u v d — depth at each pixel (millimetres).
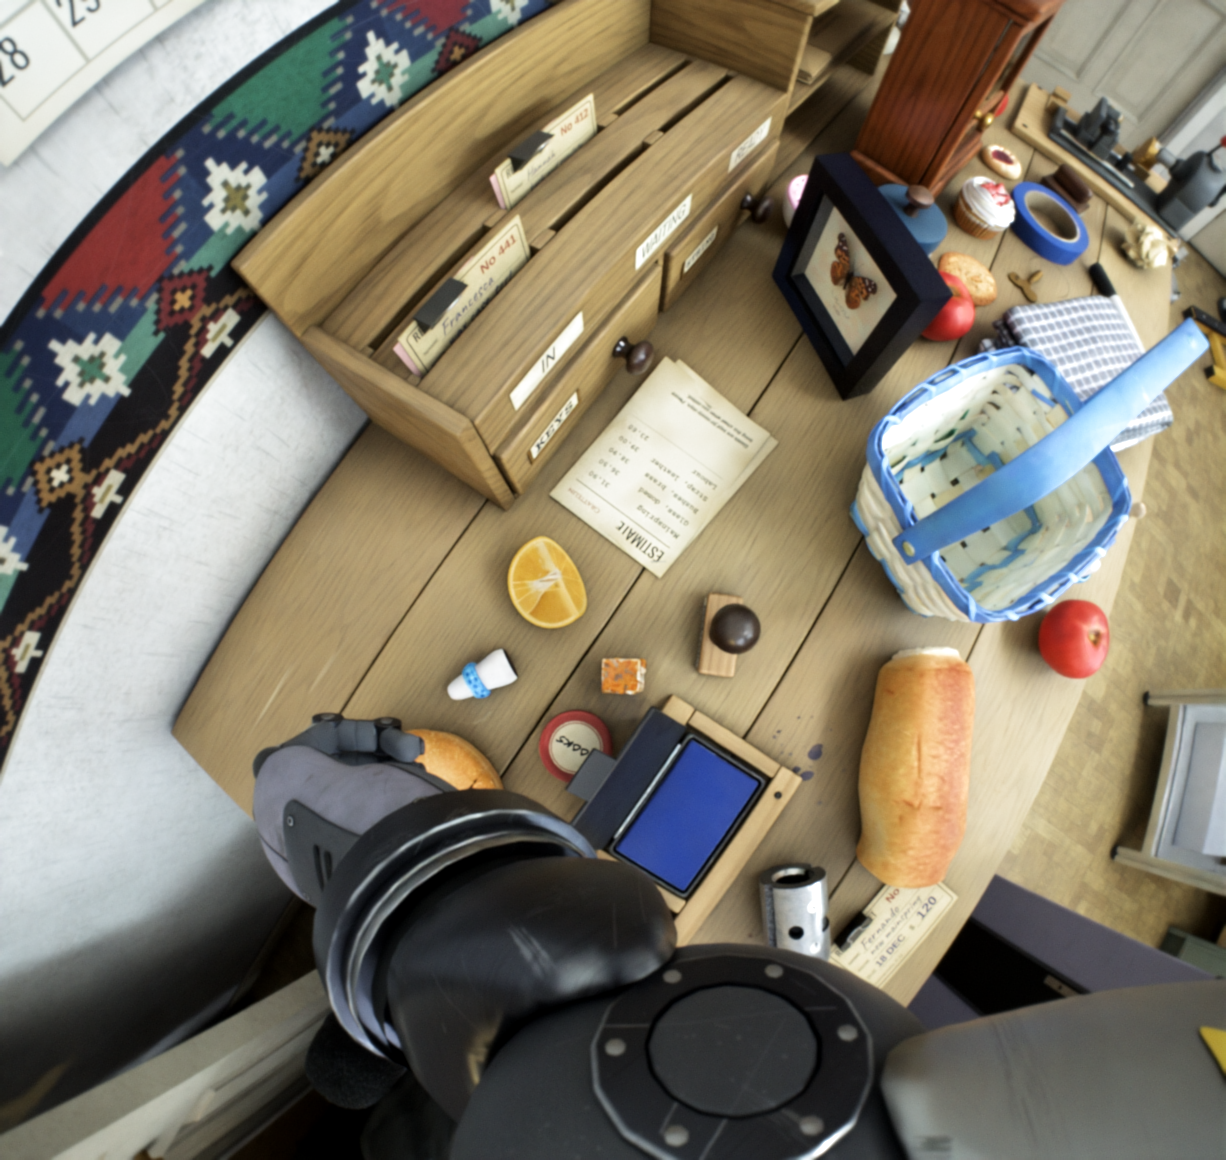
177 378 243
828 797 371
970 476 409
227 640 392
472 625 394
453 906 72
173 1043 688
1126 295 458
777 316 439
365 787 120
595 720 357
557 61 295
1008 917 575
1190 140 1076
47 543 211
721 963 56
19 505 185
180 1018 675
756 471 414
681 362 422
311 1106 795
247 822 614
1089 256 467
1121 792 1056
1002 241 464
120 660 302
